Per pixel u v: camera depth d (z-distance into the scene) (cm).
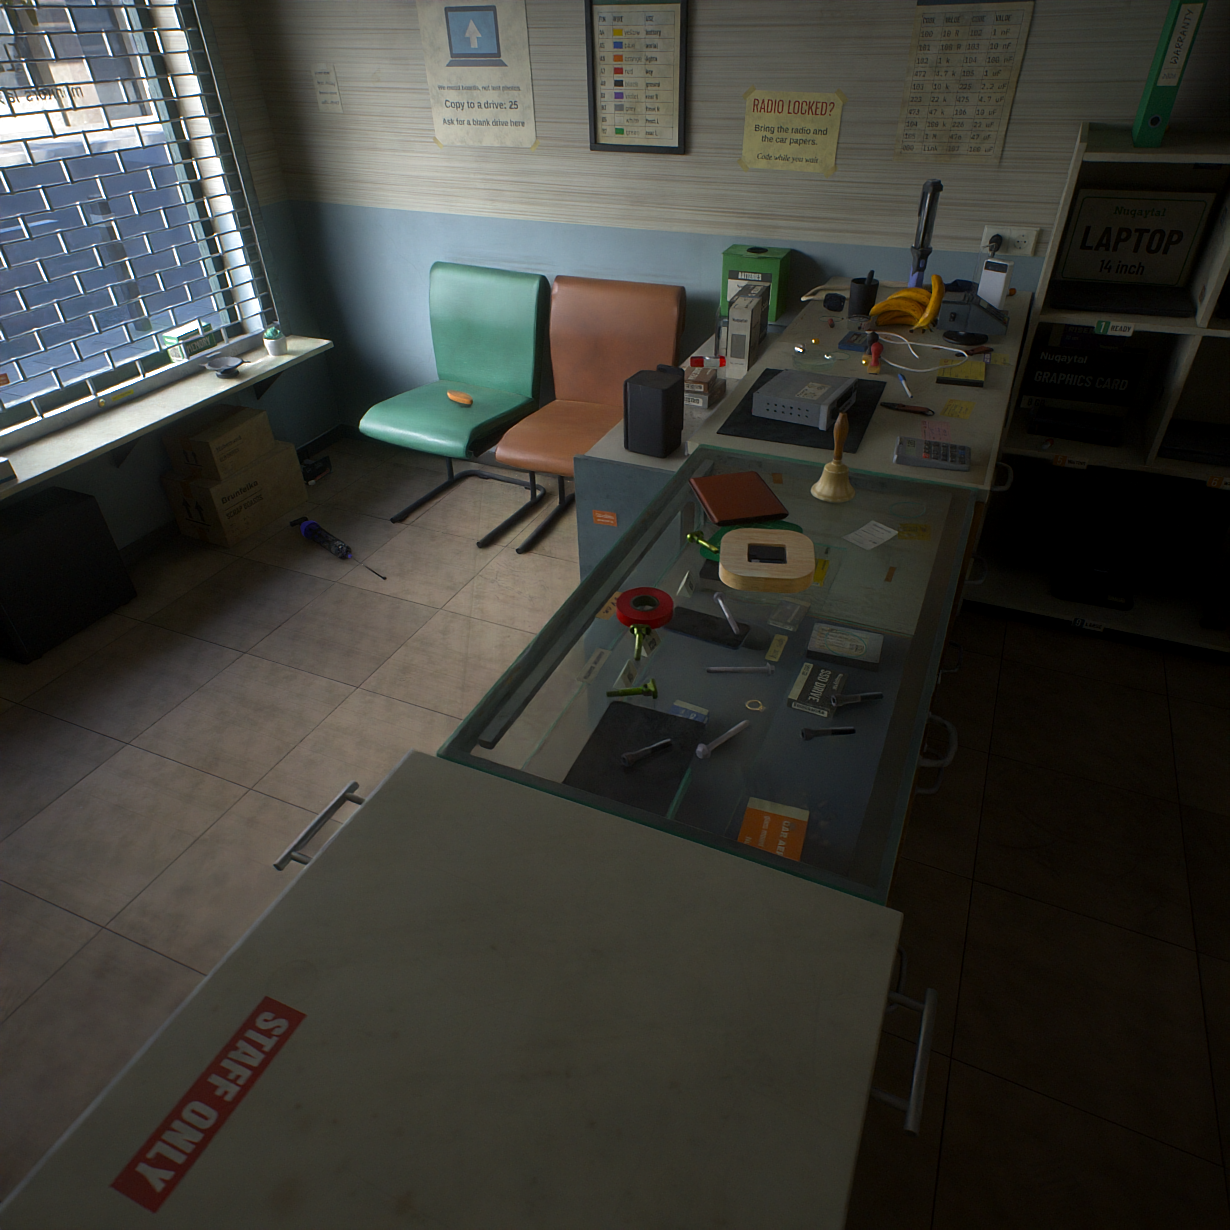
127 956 192.4
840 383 192.6
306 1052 78.0
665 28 267.2
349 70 317.2
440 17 293.6
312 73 323.5
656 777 126.7
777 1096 74.1
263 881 207.6
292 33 318.6
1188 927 193.3
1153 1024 175.8
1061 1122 161.0
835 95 258.8
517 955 85.2
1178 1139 158.9
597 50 278.4
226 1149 71.8
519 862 94.3
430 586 310.5
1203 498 252.3
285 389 378.8
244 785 233.2
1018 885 202.6
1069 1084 166.5
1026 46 235.6
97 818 225.0
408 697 261.1
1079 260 248.3
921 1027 79.9
